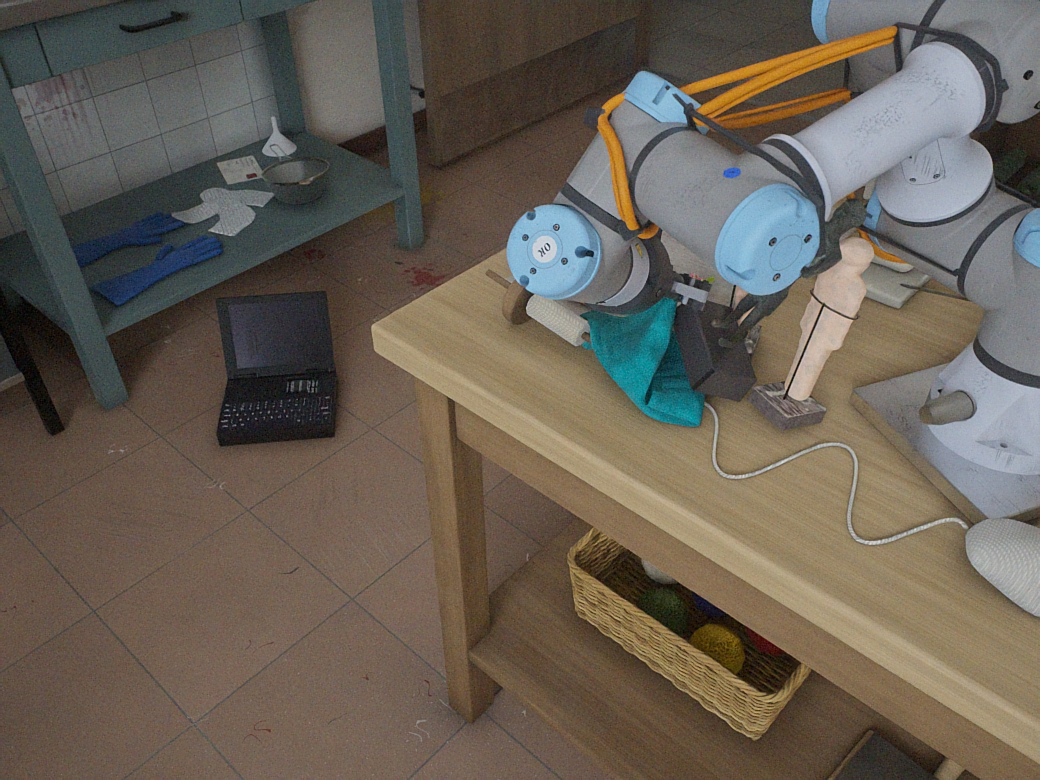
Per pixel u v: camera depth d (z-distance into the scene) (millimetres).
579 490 955
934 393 844
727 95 582
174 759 1441
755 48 3833
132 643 1606
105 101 2376
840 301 798
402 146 2412
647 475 820
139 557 1755
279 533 1797
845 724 1258
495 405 909
